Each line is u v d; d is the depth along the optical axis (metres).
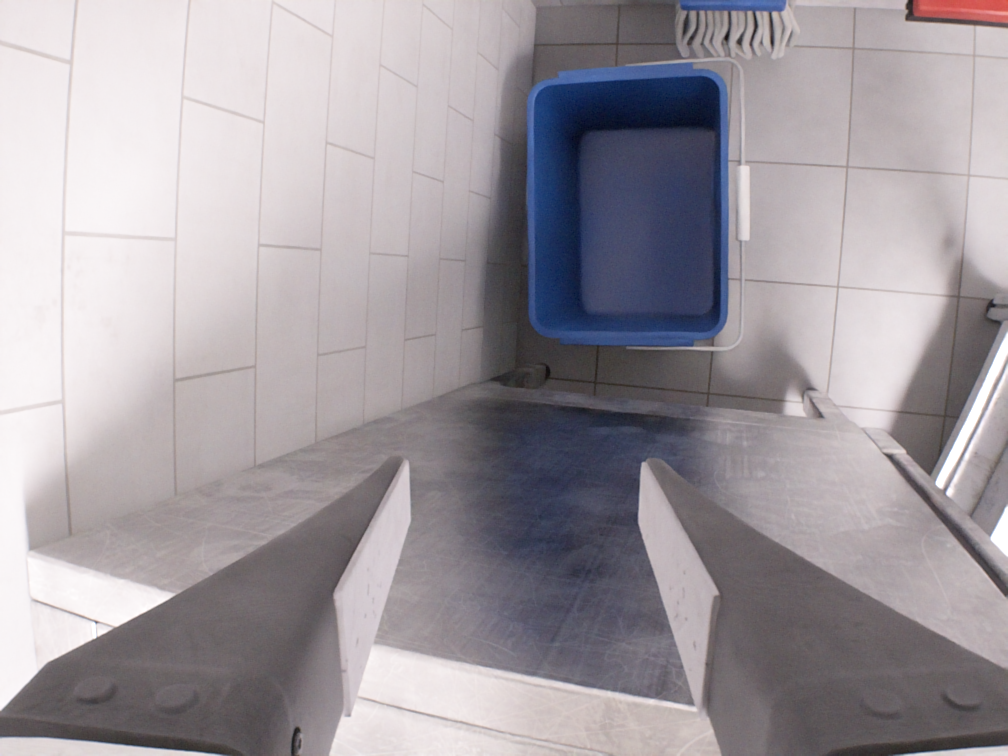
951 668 0.081
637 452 0.695
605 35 1.281
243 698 0.077
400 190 0.851
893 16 1.145
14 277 0.381
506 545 0.439
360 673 0.117
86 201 0.425
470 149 1.056
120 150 0.447
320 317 0.709
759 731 0.084
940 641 0.087
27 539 0.402
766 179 1.233
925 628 0.091
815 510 0.537
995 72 1.109
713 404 1.296
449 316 1.039
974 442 1.046
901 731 0.071
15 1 0.354
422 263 0.932
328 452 0.627
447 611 0.348
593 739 0.286
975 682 0.077
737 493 0.574
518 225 1.324
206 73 0.515
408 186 0.870
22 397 0.393
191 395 0.539
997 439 1.036
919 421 1.201
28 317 0.393
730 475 0.628
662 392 1.319
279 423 0.657
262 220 0.604
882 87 1.164
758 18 1.023
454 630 0.329
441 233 0.983
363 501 0.140
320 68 0.661
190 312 0.530
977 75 1.118
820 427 0.870
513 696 0.294
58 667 0.080
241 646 0.087
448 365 1.053
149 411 0.497
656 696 0.282
